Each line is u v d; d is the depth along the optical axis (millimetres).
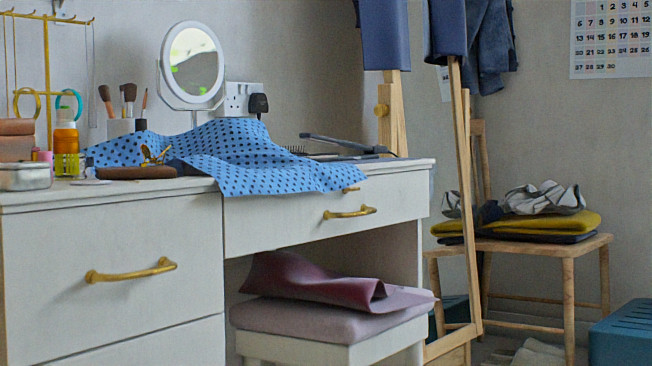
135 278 1081
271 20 2092
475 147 3124
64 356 1058
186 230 1218
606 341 2303
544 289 3008
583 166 2901
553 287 2989
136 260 1139
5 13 1397
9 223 974
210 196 1259
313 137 1625
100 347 1099
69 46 1584
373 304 1641
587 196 2900
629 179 2816
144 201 1148
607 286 2737
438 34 2291
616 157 2836
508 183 3060
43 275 1015
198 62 1727
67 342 1047
